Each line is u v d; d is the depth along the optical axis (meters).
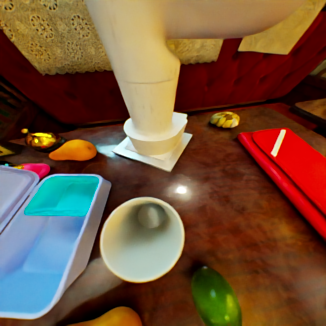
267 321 0.124
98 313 0.128
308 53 0.566
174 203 0.203
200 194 0.213
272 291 0.138
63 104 0.526
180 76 0.525
